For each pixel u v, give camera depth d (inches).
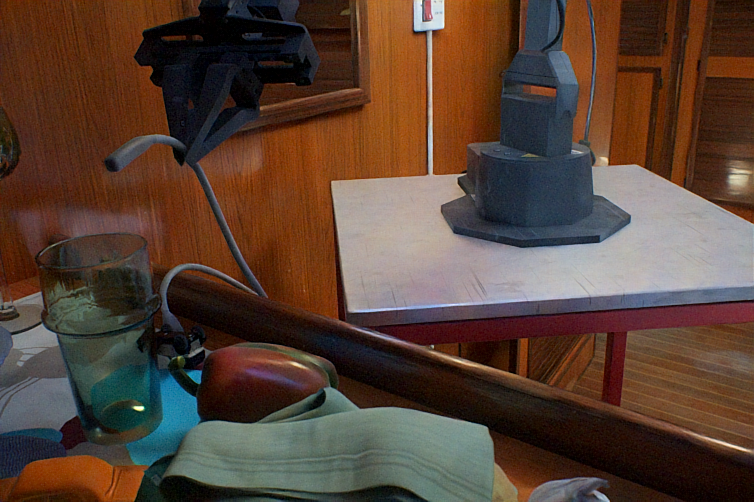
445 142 55.30
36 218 30.20
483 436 13.90
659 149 108.53
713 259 27.29
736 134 100.55
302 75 21.72
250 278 23.63
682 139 105.51
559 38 27.56
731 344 93.47
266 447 13.31
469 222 31.54
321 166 44.18
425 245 29.91
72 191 31.28
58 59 29.71
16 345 24.28
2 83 28.09
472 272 26.85
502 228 30.59
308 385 16.72
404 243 30.24
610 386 46.33
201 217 37.32
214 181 37.58
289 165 41.89
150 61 22.87
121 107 32.45
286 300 43.84
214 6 21.69
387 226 32.54
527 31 30.81
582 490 13.58
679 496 15.95
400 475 12.32
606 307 24.72
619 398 46.71
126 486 15.41
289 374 16.73
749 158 100.47
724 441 15.33
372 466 12.58
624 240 29.67
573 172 30.17
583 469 17.06
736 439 73.97
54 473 15.03
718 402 80.62
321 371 17.21
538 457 17.56
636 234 30.34
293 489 12.29
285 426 14.08
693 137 103.75
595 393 83.27
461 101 56.09
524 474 16.96
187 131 21.65
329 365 18.00
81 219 31.87
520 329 24.76
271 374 16.58
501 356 71.05
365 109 46.64
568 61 29.85
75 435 19.06
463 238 30.60
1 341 24.26
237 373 16.40
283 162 41.45
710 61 99.73
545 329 24.85
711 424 76.63
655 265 26.90
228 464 12.81
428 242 30.26
